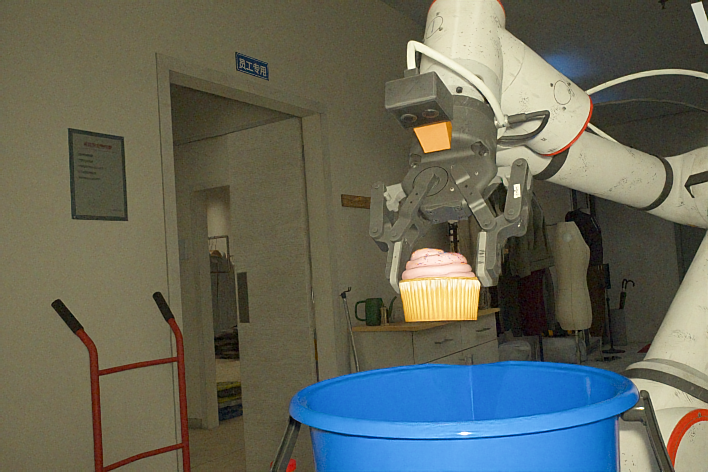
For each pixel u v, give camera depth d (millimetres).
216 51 3055
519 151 786
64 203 2329
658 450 476
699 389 660
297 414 489
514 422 408
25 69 2250
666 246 8776
